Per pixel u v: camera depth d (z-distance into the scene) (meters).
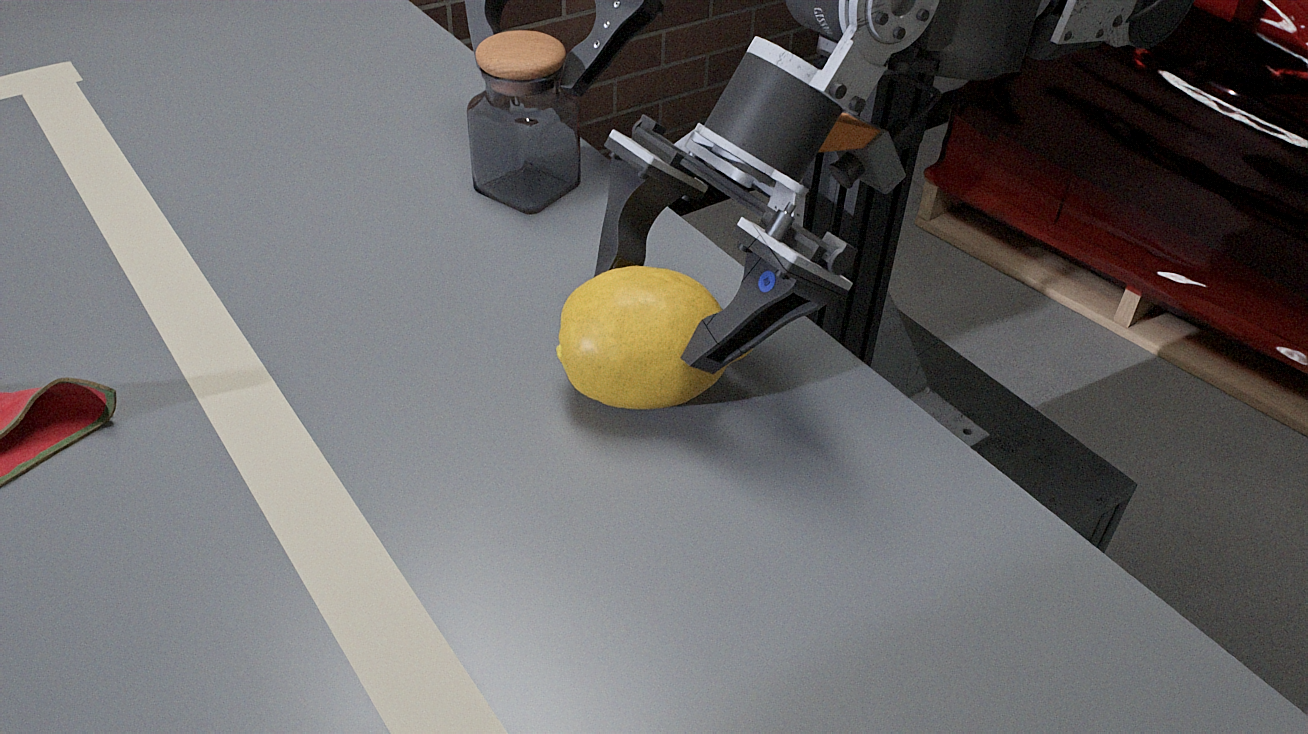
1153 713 0.450
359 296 0.649
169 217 0.707
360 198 0.730
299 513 0.519
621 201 0.587
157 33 0.914
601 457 0.553
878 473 0.550
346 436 0.560
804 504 0.533
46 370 0.592
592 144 2.176
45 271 0.659
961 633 0.478
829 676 0.460
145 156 0.763
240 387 0.585
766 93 0.511
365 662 0.458
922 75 0.789
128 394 0.579
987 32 0.553
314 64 0.878
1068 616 0.486
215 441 0.554
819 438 0.568
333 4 0.969
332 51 0.897
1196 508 1.608
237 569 0.494
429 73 0.872
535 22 1.940
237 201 0.723
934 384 1.085
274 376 0.593
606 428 0.569
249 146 0.778
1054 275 2.010
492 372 0.600
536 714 0.442
